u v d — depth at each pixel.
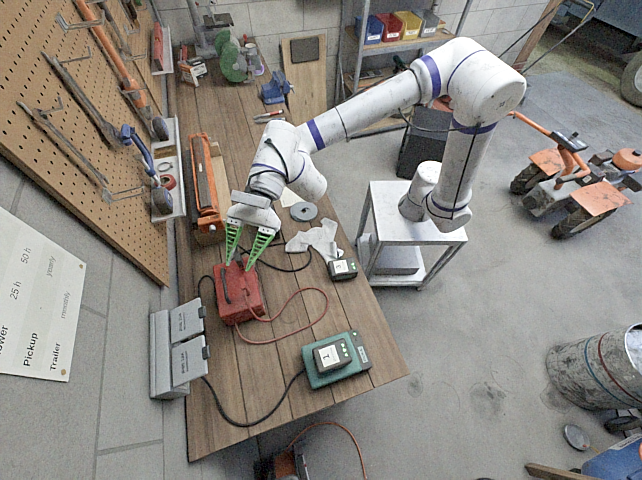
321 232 1.192
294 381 0.877
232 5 2.057
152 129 1.046
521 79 0.664
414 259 1.874
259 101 1.744
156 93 1.271
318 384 0.821
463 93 0.739
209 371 0.888
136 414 0.540
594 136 3.083
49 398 0.368
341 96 2.965
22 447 0.318
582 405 1.603
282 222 1.222
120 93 0.839
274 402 0.844
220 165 1.389
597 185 2.015
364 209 1.811
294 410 0.833
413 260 1.870
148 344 0.655
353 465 1.461
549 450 1.514
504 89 0.670
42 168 0.435
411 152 2.396
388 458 1.481
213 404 0.838
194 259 1.111
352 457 1.480
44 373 0.368
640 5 3.153
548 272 2.123
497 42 3.040
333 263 1.052
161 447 0.594
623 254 2.228
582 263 2.173
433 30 2.291
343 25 2.370
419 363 1.745
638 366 1.304
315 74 2.548
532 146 2.964
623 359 1.309
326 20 2.335
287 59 2.389
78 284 0.475
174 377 0.620
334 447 1.502
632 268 2.158
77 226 0.516
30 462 0.323
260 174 0.662
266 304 1.041
